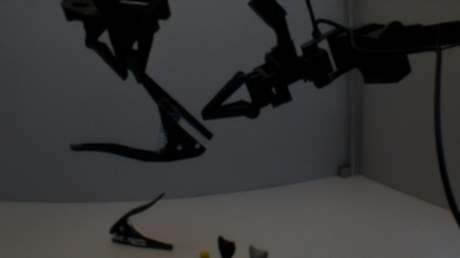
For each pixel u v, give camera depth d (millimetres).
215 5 1283
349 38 496
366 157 1381
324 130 1411
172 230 957
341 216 1031
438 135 281
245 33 1317
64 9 441
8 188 1013
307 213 1073
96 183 1126
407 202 1076
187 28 1249
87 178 1116
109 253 790
